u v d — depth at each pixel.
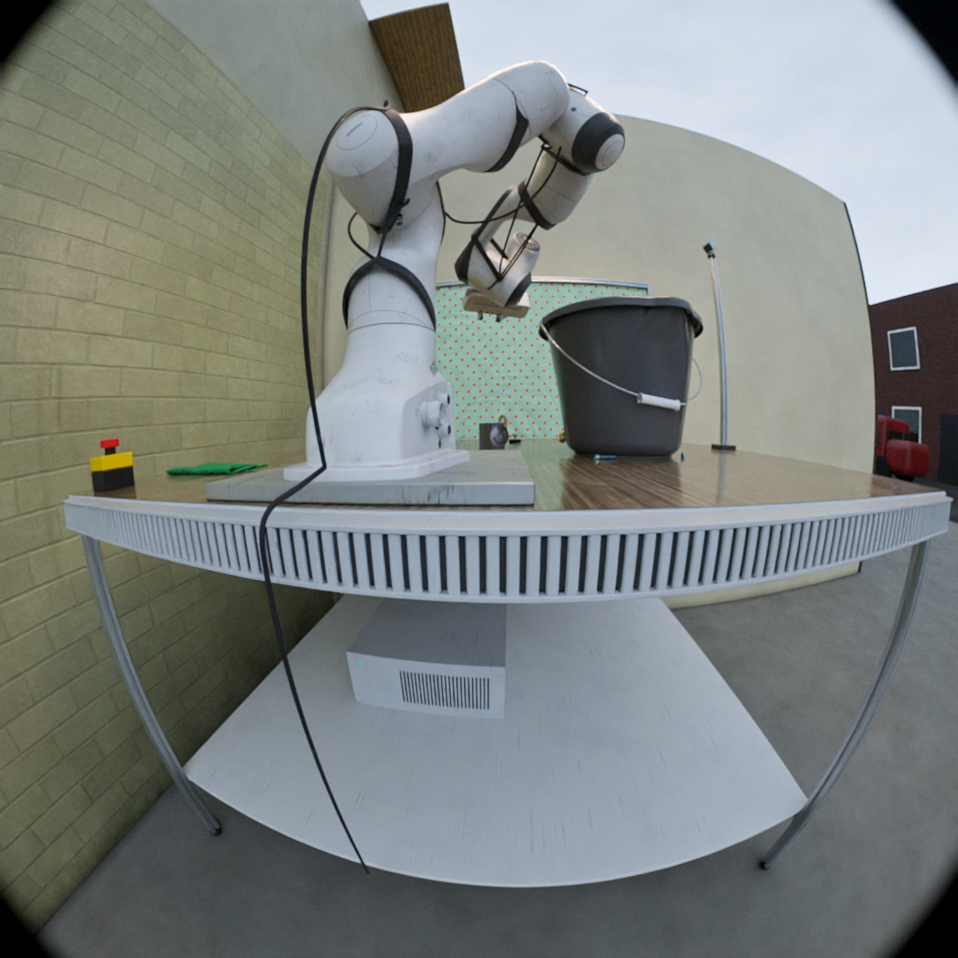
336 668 0.962
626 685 0.845
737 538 0.181
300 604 1.445
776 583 1.512
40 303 0.255
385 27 1.352
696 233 1.322
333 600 1.767
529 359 1.445
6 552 0.213
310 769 0.577
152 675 0.596
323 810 0.480
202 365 0.860
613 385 0.499
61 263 0.282
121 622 0.529
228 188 0.787
